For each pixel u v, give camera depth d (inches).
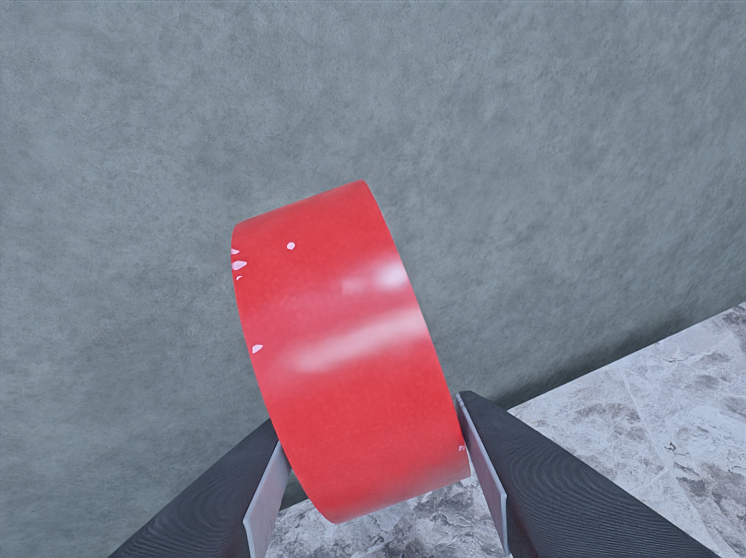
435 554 17.66
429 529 18.41
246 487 4.36
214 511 4.01
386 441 5.10
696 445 20.11
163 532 3.79
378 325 4.96
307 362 4.94
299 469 5.07
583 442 20.74
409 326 4.95
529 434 4.74
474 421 5.23
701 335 24.99
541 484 3.86
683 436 20.50
